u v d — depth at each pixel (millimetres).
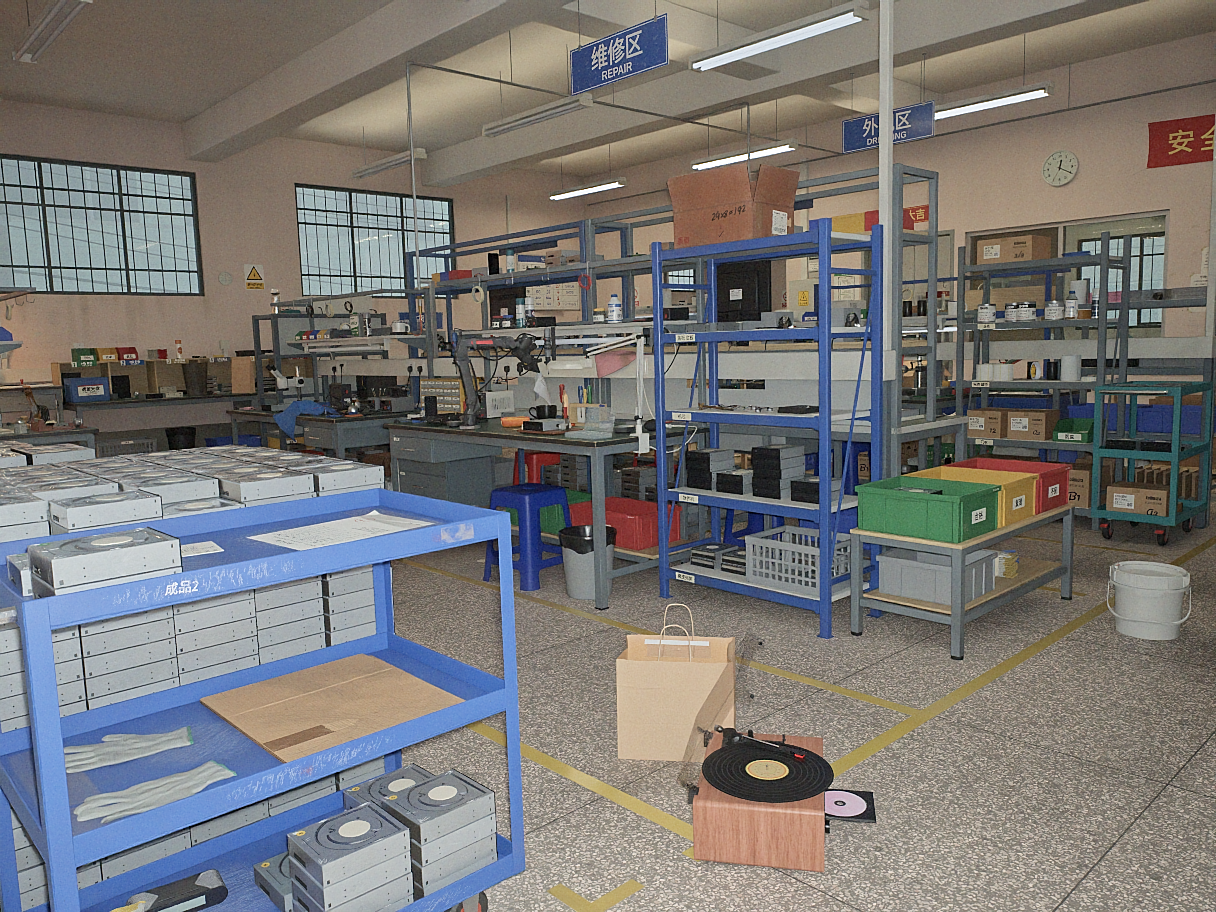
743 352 4330
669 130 9686
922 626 3636
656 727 2531
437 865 1701
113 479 2105
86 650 1753
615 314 4657
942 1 5908
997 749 2547
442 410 5805
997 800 2270
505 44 6766
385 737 1579
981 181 8371
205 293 9030
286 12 5997
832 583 3540
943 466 3938
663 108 7751
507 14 5220
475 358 5759
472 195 11082
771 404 4270
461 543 1662
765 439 4282
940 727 2700
